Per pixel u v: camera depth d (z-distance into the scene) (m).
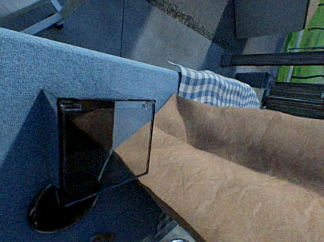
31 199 0.164
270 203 0.119
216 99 0.425
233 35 2.216
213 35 1.866
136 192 0.288
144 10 1.155
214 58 1.990
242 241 0.106
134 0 1.085
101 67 0.193
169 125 0.253
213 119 0.214
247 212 0.120
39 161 0.170
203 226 0.121
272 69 4.168
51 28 0.809
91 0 0.905
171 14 1.348
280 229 0.105
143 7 1.144
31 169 0.166
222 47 2.077
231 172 0.155
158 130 0.256
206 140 0.204
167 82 0.280
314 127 0.148
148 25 1.208
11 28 0.712
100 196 0.235
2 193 0.154
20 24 0.728
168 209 0.153
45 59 0.154
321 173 0.128
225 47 2.134
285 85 4.041
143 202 0.309
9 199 0.159
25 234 0.176
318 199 0.119
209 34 1.805
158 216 0.358
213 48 1.922
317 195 0.123
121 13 1.043
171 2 1.317
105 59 0.195
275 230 0.105
